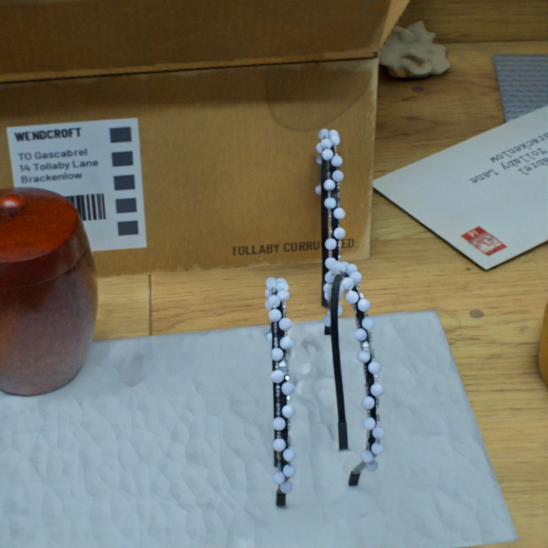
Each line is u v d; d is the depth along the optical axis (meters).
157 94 1.126
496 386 1.122
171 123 1.144
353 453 1.065
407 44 1.457
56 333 1.065
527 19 1.529
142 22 1.044
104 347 1.158
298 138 1.167
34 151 1.144
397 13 1.121
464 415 1.096
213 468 1.053
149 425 1.088
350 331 1.173
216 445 1.072
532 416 1.095
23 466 1.055
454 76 1.488
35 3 1.004
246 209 1.203
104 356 1.150
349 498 1.030
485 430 1.084
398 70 1.458
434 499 1.029
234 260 1.233
